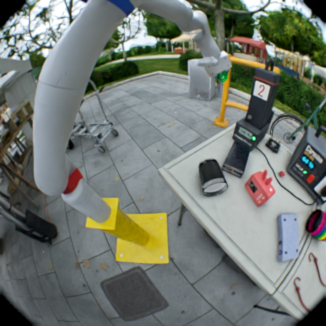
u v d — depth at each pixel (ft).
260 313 0.874
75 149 6.190
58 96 0.422
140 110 8.122
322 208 0.746
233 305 1.434
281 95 6.920
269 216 0.990
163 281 2.259
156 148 5.420
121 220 1.632
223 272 2.198
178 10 0.526
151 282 2.247
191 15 0.631
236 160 1.386
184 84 11.414
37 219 2.431
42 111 0.420
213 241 2.638
